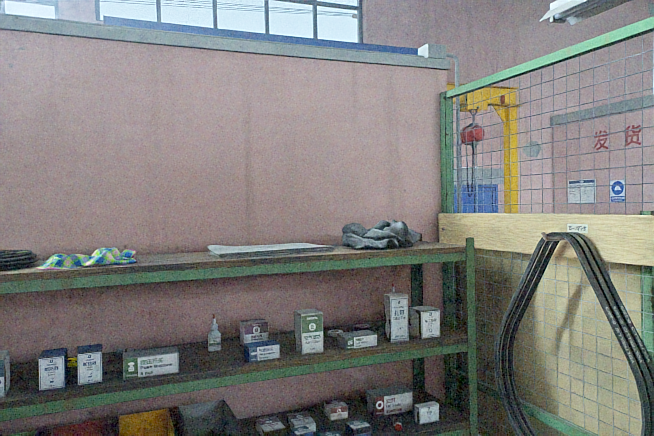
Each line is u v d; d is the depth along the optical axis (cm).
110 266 150.1
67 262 149.5
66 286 143.7
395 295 185.8
